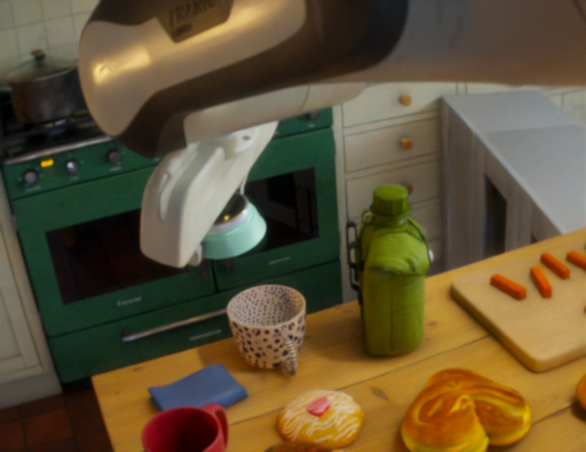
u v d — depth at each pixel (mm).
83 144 1887
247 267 2328
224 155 561
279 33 256
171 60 316
